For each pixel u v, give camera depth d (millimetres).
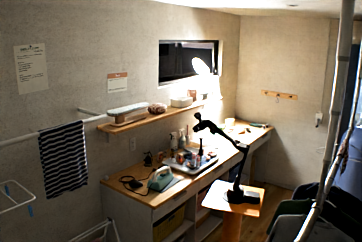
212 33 3348
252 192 2261
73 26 1904
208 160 2714
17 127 1712
